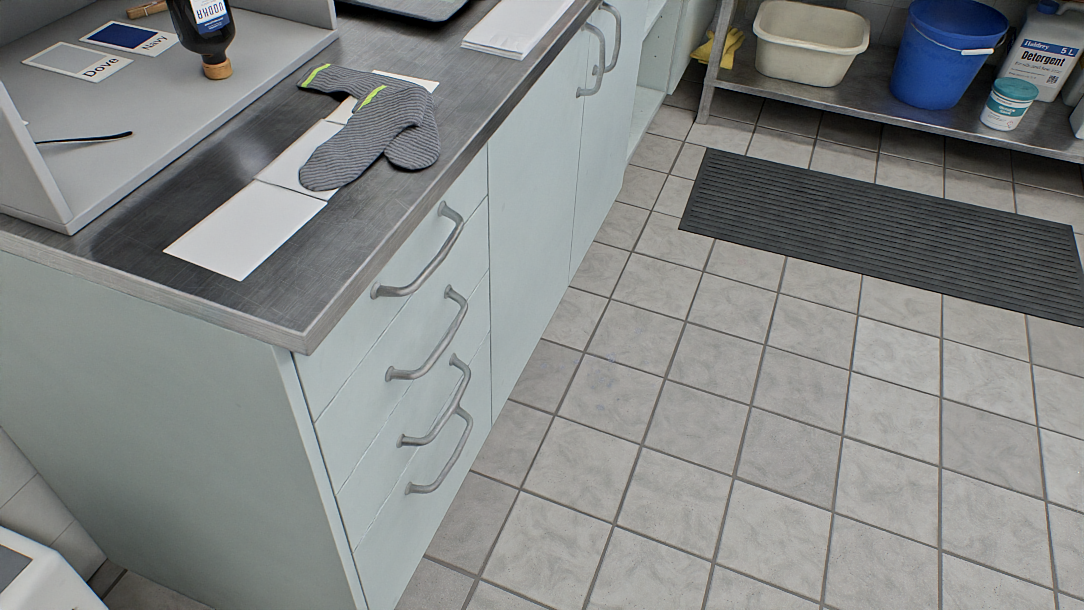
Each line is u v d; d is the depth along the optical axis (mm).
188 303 668
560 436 1655
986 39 2187
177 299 671
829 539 1507
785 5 2580
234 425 804
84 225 719
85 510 1246
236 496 944
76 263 696
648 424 1690
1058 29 2293
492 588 1408
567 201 1530
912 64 2317
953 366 1846
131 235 714
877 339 1902
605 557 1459
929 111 2372
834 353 1863
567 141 1396
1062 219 2285
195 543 1141
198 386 774
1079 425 1734
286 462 818
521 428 1667
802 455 1644
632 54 1707
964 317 1971
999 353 1886
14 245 718
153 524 1157
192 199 756
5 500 1172
